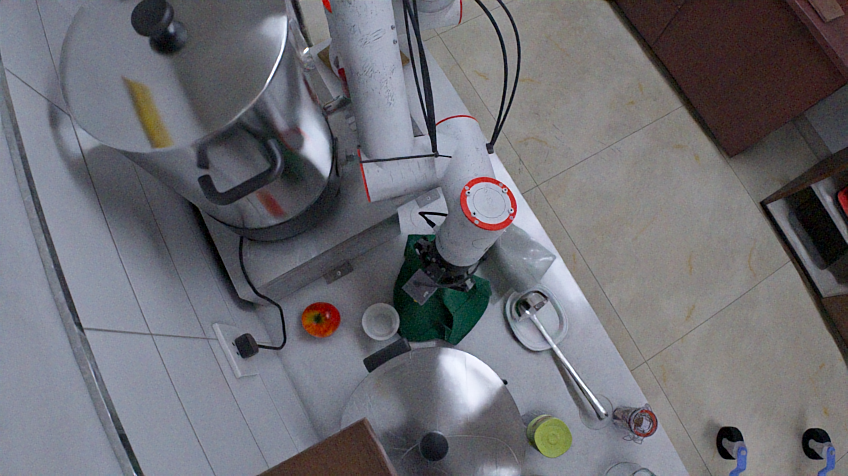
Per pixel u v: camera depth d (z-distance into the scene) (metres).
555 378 0.950
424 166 0.687
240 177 0.558
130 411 0.394
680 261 1.896
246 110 0.453
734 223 1.932
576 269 1.888
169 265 0.652
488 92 2.049
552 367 0.954
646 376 1.800
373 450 0.434
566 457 0.917
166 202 0.771
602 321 1.845
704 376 1.799
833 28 1.277
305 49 0.562
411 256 0.963
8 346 0.301
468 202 0.645
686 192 1.959
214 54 0.449
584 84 2.061
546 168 1.977
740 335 1.833
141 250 0.586
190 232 0.817
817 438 1.669
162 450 0.408
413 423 0.707
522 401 0.940
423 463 0.694
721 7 1.581
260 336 0.906
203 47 0.449
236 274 0.830
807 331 1.835
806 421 1.757
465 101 2.039
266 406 0.733
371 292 0.985
